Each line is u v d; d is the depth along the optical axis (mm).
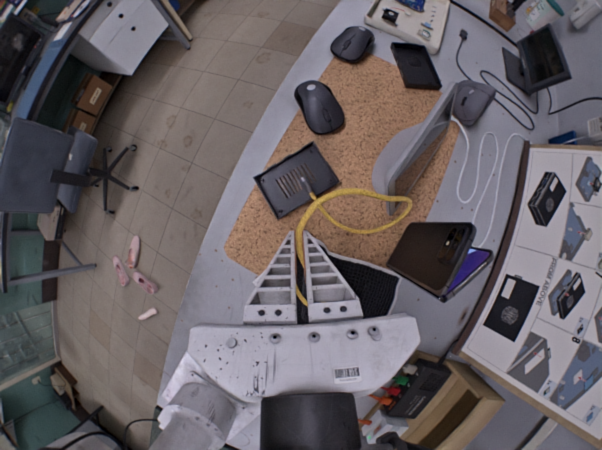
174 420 221
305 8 1135
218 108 1156
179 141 1167
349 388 83
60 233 1035
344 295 148
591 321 108
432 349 307
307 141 319
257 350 100
